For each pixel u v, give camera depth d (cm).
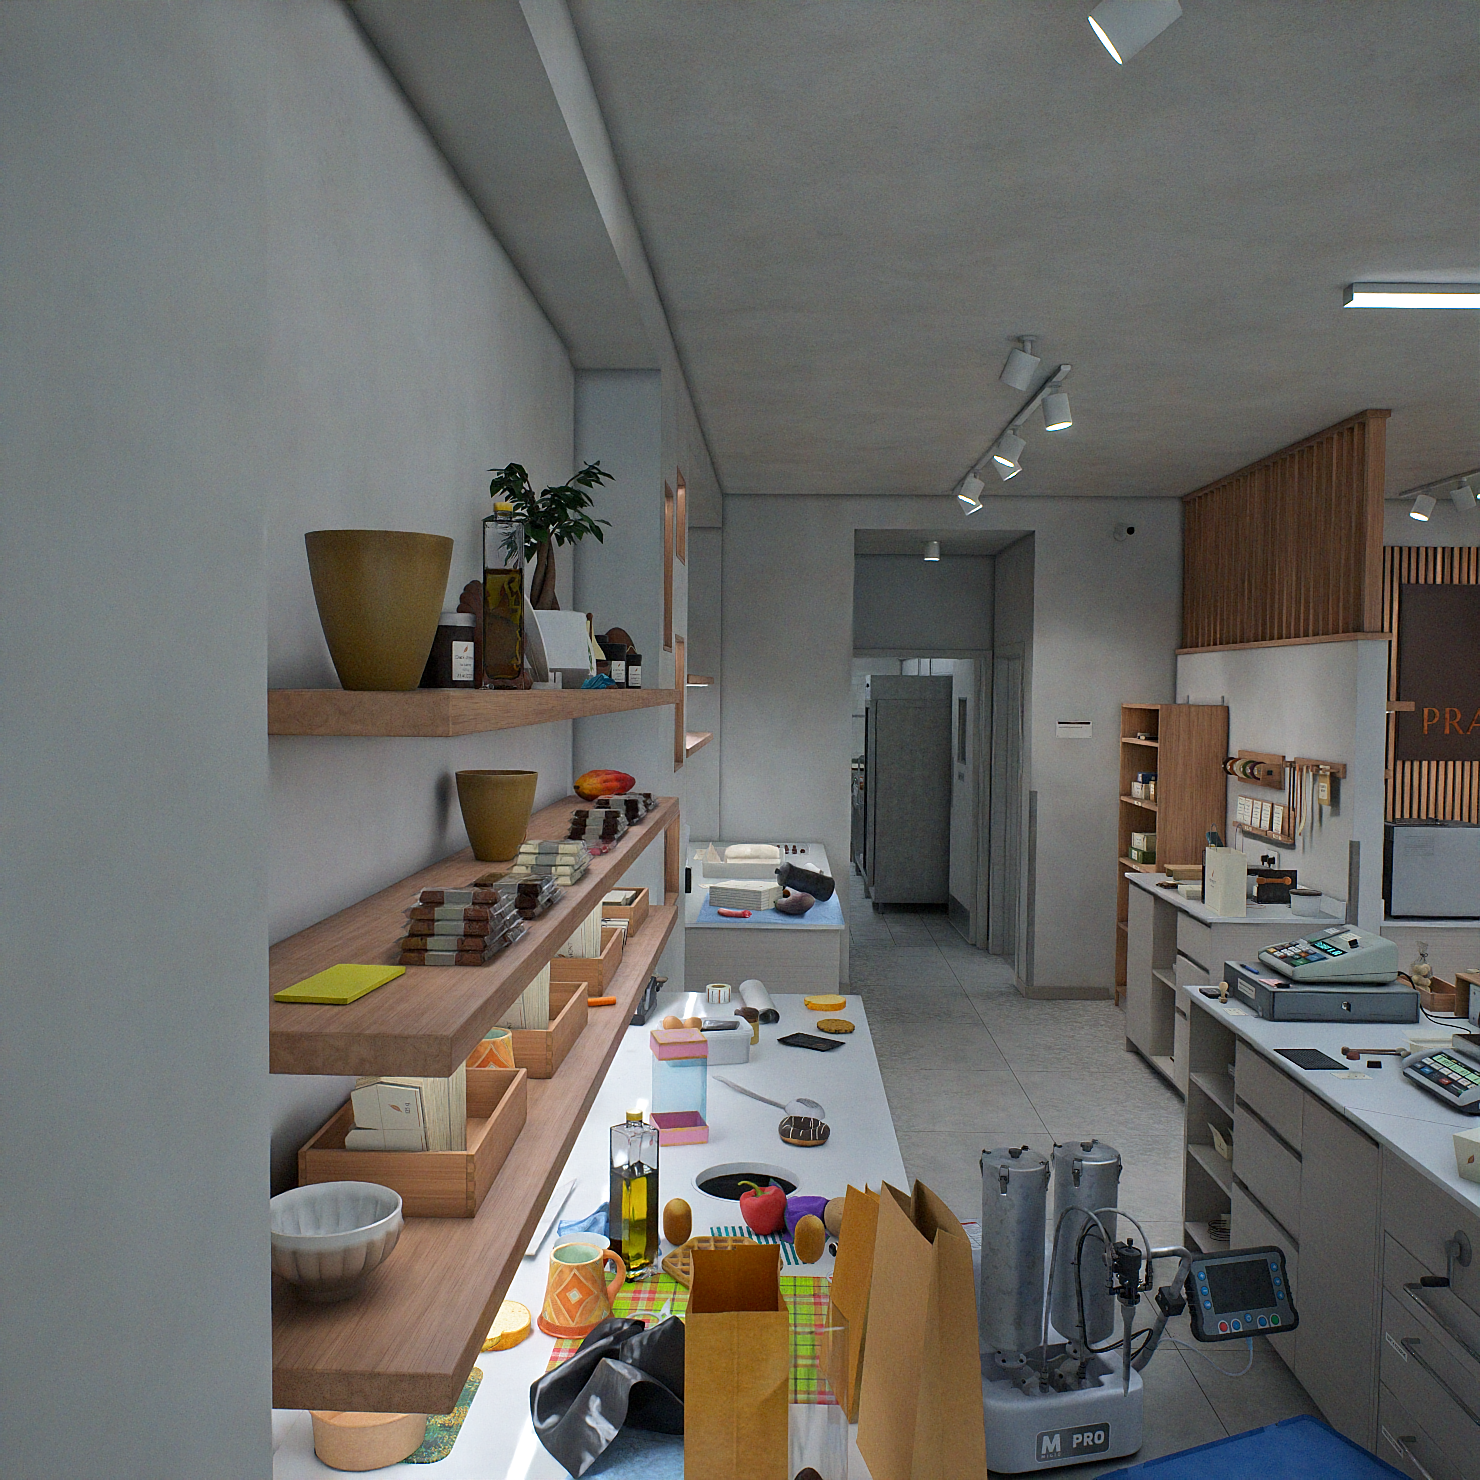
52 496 67.2
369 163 192.2
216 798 87.3
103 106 71.5
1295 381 482.4
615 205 285.2
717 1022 332.5
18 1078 64.7
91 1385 71.7
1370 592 531.3
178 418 81.1
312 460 170.8
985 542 847.2
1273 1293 323.0
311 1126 173.0
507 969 146.5
